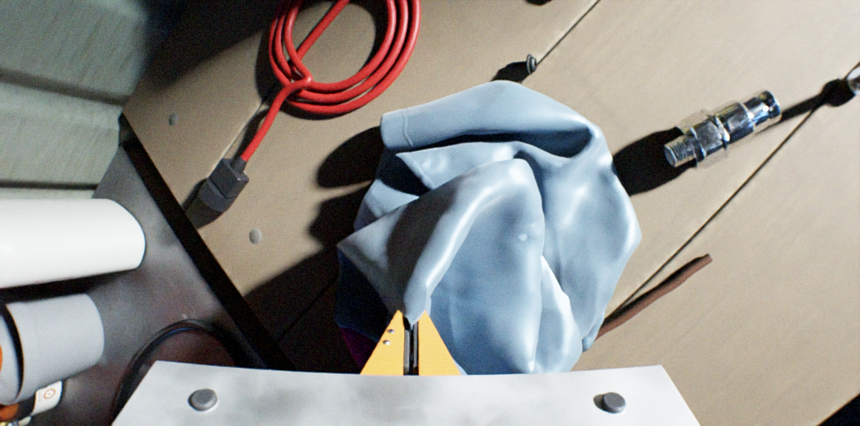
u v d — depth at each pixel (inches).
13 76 11.09
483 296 8.95
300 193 12.00
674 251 9.14
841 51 7.89
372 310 10.30
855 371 7.85
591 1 9.60
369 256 8.24
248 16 12.60
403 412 3.71
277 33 11.83
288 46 11.60
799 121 8.23
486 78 10.39
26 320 13.29
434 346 5.96
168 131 13.67
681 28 8.97
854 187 7.86
